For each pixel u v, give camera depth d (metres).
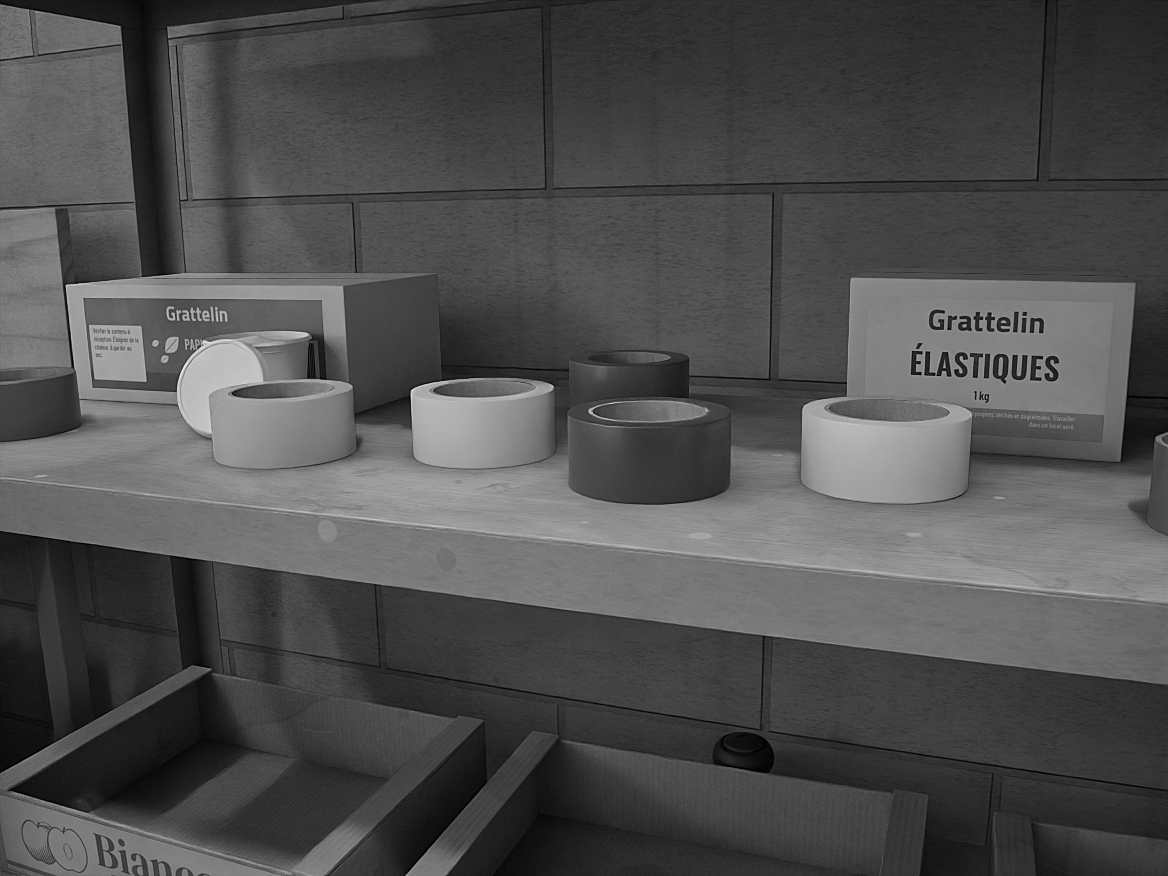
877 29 0.994
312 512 0.663
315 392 0.854
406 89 1.188
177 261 1.281
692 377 1.133
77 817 0.958
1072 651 0.507
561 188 1.144
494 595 0.623
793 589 0.553
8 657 1.646
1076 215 0.963
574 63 1.110
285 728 1.232
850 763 1.155
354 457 0.810
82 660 1.438
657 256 1.120
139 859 0.936
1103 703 1.041
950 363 0.784
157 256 1.282
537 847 1.057
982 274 0.823
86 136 1.374
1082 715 1.051
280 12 1.156
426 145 1.193
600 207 1.132
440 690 1.340
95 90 1.354
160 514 0.709
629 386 0.915
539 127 1.139
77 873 0.975
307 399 0.776
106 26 1.327
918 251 1.021
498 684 1.305
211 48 1.274
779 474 0.737
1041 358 0.759
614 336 1.156
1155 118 0.922
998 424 0.780
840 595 0.545
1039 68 0.949
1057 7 0.933
